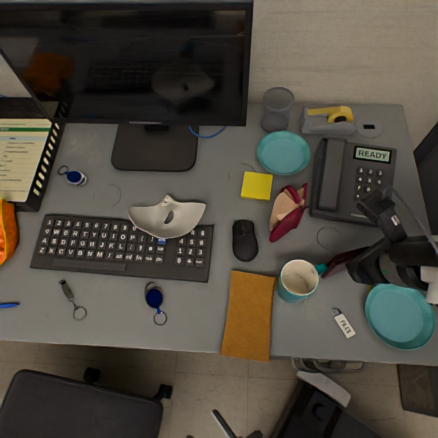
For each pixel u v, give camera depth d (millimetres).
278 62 913
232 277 761
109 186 906
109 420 920
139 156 924
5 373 1411
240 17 575
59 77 721
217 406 1330
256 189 874
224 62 661
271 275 788
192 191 890
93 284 795
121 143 945
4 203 842
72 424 922
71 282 799
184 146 933
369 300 743
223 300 768
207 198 880
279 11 784
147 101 771
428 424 1278
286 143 938
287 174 871
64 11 584
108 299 779
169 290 782
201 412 1324
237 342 706
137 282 793
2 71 997
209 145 950
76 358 1425
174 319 754
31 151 959
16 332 756
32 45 651
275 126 966
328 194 795
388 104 988
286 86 987
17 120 1010
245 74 686
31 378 980
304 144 918
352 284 772
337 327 734
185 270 788
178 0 561
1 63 970
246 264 801
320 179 836
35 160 946
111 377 1389
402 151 917
